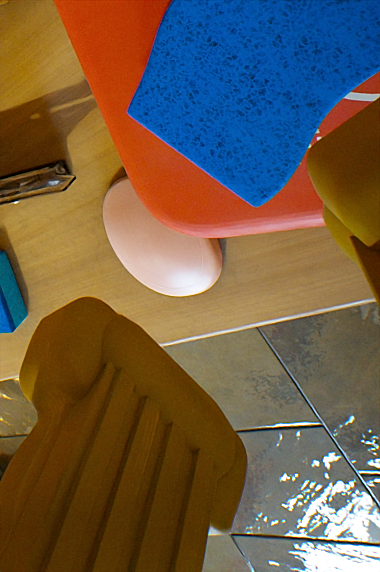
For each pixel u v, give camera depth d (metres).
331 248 0.289
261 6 0.174
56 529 0.056
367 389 1.055
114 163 0.353
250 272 0.321
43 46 0.357
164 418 0.072
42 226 0.409
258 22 0.176
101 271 0.389
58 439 0.067
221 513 0.070
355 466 1.122
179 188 0.242
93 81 0.254
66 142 0.370
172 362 0.077
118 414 0.068
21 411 1.749
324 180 0.052
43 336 0.079
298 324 1.098
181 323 0.362
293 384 1.146
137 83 0.239
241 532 1.361
